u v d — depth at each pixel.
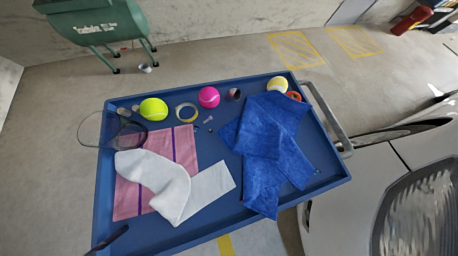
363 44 1.987
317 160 0.306
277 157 0.261
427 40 2.386
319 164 0.302
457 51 2.396
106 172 0.240
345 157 0.301
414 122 0.810
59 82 1.152
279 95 0.319
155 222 0.226
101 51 1.321
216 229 0.220
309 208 0.658
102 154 0.241
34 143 0.924
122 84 1.215
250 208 0.241
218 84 0.346
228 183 0.261
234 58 1.518
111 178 0.244
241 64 1.490
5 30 0.888
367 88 1.573
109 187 0.237
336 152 0.296
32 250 0.693
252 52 1.596
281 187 0.273
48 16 0.744
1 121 0.941
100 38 0.936
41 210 0.774
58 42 1.105
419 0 2.016
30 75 1.148
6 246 0.680
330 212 0.514
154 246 0.211
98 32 0.890
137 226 0.220
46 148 0.921
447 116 0.597
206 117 0.320
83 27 0.835
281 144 0.301
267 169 0.278
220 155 0.286
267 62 1.552
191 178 0.257
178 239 0.218
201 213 0.239
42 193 0.810
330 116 0.349
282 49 1.687
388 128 0.896
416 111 1.516
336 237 0.455
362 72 1.691
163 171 0.257
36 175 0.846
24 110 1.012
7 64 1.051
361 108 1.425
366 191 0.450
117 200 0.231
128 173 0.240
